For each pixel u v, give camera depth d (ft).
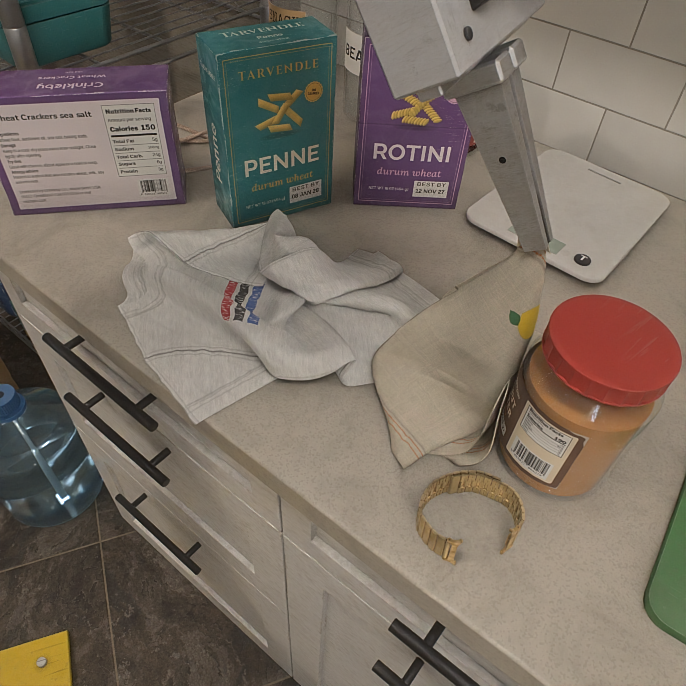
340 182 2.377
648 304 1.979
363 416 1.613
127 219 2.148
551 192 2.301
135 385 2.185
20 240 2.040
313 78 1.877
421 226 2.206
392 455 1.535
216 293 1.727
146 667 3.815
